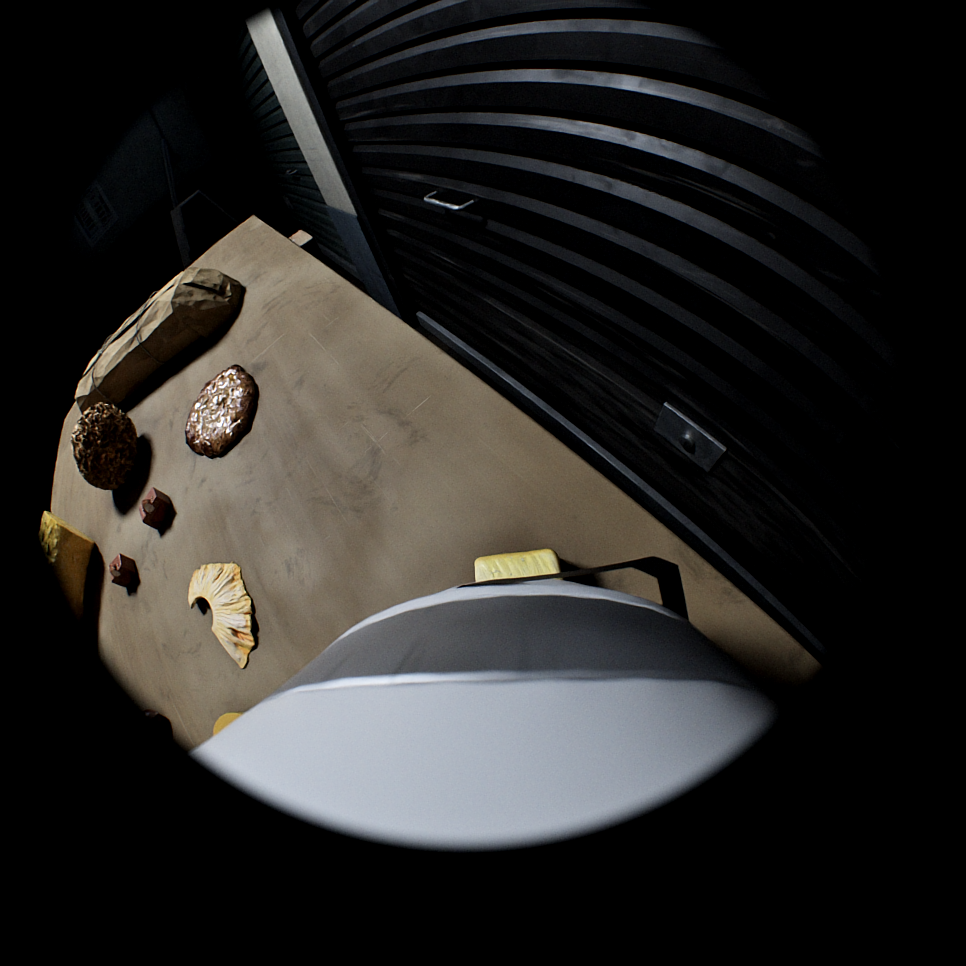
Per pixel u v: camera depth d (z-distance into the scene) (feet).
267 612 0.556
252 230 1.779
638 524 0.524
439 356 0.810
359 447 0.723
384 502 0.645
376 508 0.641
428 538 0.591
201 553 0.654
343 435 0.749
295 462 0.738
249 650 0.509
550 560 0.447
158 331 0.991
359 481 0.680
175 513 0.735
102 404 0.786
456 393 0.744
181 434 0.897
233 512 0.699
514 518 0.580
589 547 0.525
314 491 0.688
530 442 0.650
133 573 0.637
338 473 0.699
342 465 0.708
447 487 0.637
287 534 0.645
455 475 0.646
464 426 0.698
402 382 0.792
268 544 0.640
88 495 0.899
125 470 0.821
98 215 7.914
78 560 0.597
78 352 4.361
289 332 1.009
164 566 0.649
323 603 0.555
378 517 0.631
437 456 0.675
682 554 0.476
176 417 0.952
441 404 0.737
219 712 0.422
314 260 1.242
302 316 1.038
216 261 1.682
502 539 0.565
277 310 1.105
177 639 0.529
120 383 1.024
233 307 1.175
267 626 0.539
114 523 0.772
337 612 0.542
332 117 2.306
